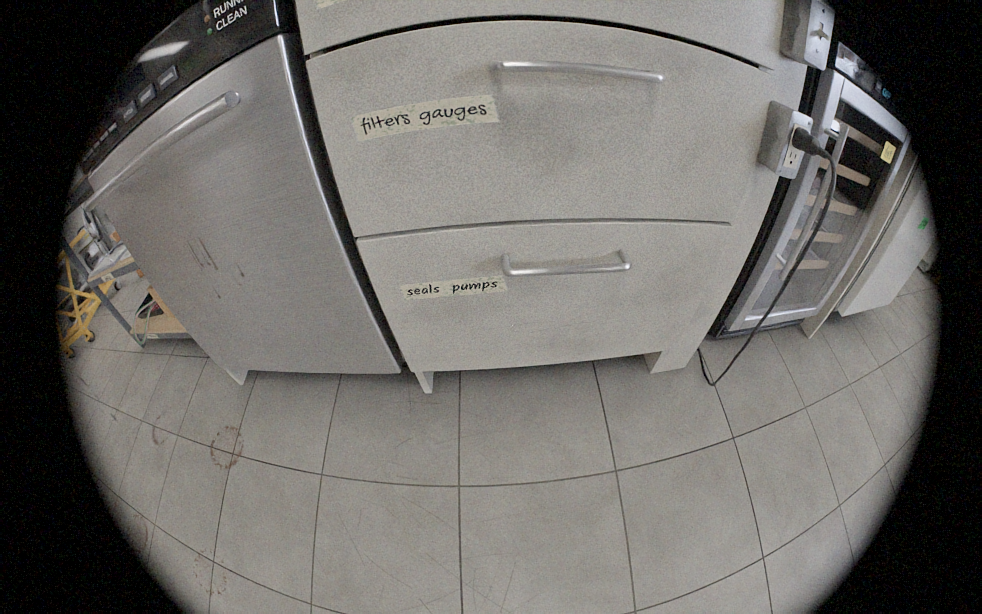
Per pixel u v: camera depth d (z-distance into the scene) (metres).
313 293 0.468
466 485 0.590
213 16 0.143
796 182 0.388
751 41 0.201
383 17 0.210
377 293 0.482
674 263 0.462
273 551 0.432
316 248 0.406
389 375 0.787
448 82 0.273
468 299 0.500
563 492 0.568
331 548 0.467
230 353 0.591
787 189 0.423
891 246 0.405
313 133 0.307
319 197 0.351
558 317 0.540
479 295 0.495
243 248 0.388
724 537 0.424
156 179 0.263
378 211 0.380
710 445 0.587
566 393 0.732
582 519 0.521
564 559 0.464
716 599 0.327
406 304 0.502
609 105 0.293
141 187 0.261
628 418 0.670
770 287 0.769
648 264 0.463
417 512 0.546
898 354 0.582
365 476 0.597
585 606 0.385
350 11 0.198
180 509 0.431
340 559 0.452
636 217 0.402
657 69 0.255
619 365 0.773
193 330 0.526
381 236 0.413
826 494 0.394
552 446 0.643
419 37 0.233
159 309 0.801
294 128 0.279
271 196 0.337
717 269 0.499
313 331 0.536
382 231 0.402
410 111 0.293
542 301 0.511
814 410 0.569
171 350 0.842
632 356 0.788
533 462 0.620
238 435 0.634
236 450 0.601
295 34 0.217
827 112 0.262
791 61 0.212
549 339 0.583
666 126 0.306
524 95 0.288
